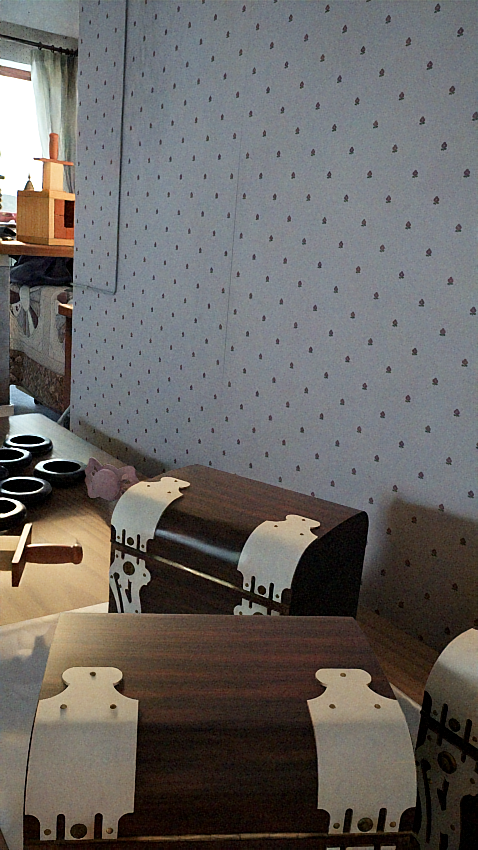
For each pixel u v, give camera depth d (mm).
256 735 249
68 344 1517
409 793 246
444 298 560
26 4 5206
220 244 778
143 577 449
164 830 239
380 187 599
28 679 443
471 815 300
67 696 255
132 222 920
